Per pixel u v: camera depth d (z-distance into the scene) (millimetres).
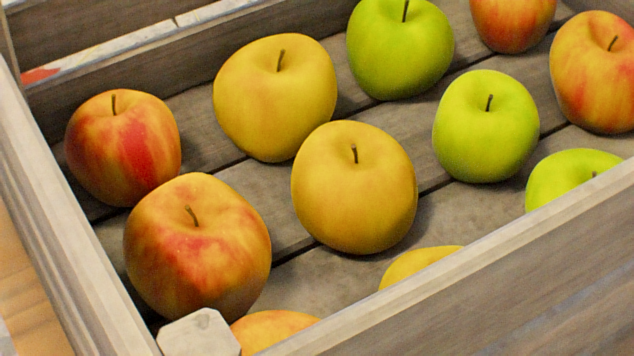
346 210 497
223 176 580
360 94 635
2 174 472
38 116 577
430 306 293
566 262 332
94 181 533
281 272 527
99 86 590
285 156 573
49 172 321
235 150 597
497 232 303
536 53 669
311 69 551
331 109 568
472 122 533
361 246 514
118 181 530
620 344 437
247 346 420
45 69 1335
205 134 607
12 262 545
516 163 545
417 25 588
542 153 596
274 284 521
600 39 590
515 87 553
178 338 275
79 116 535
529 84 645
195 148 598
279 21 641
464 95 549
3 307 521
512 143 536
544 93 638
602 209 321
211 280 453
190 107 626
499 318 330
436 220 555
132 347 270
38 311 520
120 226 551
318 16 659
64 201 311
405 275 457
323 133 516
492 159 540
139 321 279
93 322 304
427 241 544
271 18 636
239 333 424
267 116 554
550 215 308
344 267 530
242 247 461
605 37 591
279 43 573
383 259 534
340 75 650
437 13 603
